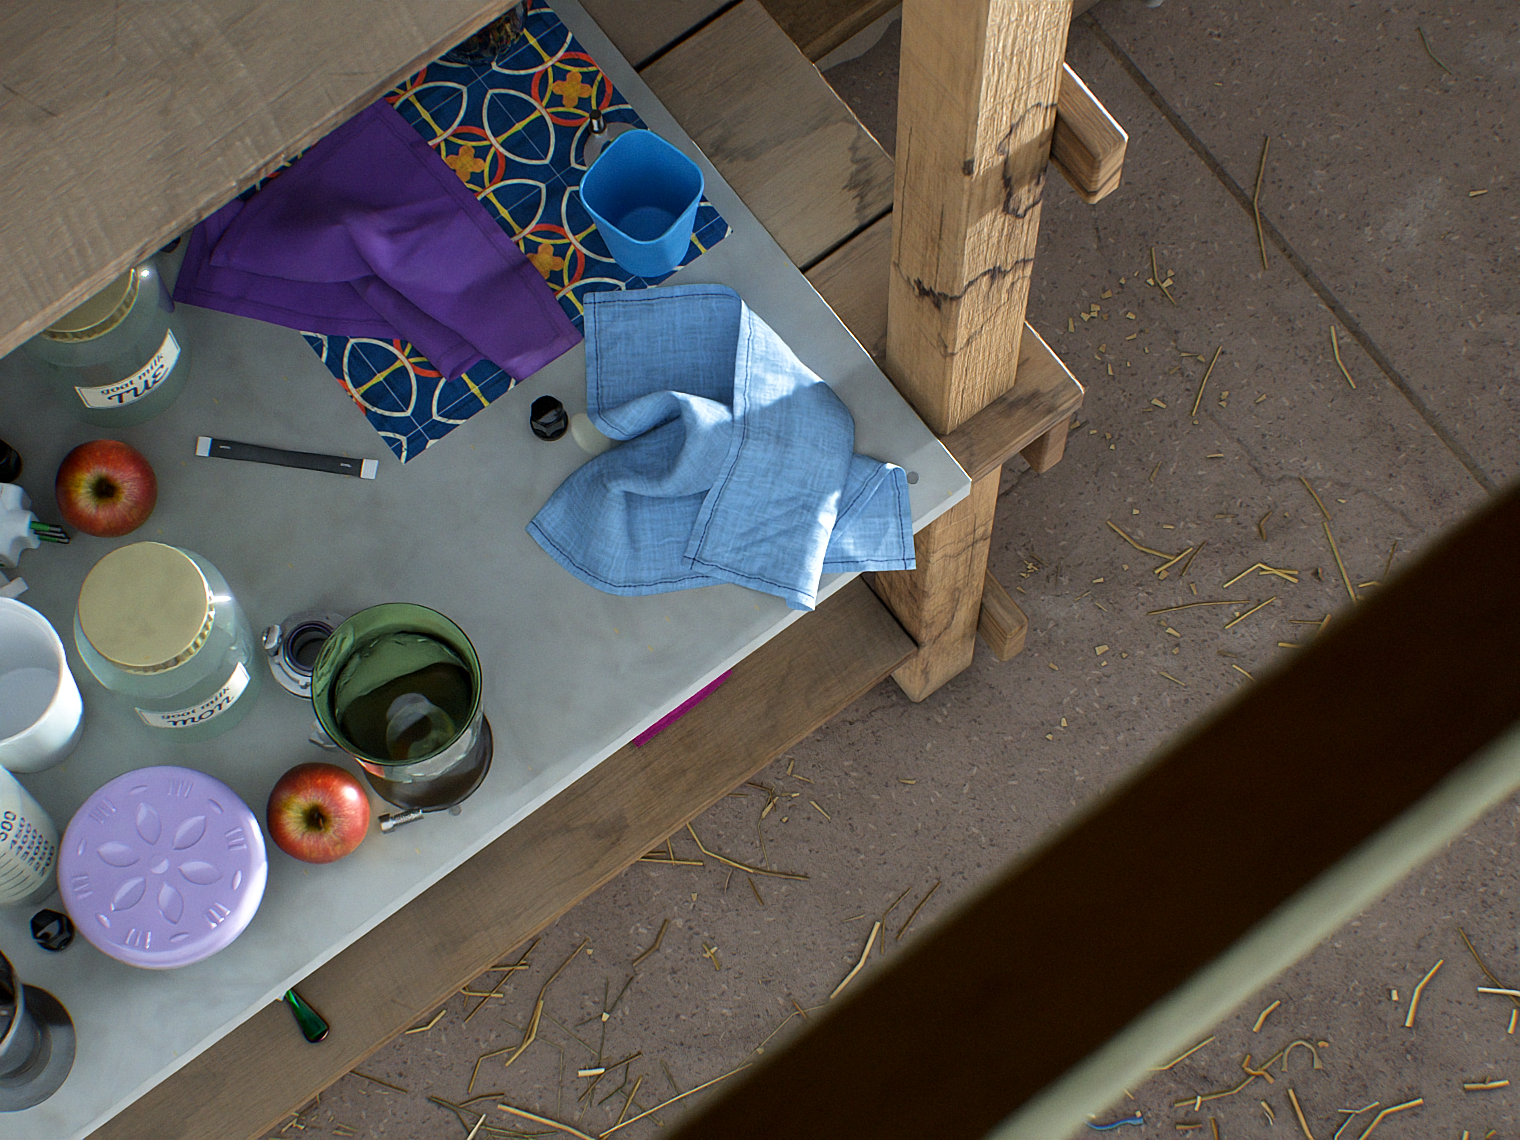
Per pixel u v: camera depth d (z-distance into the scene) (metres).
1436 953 3.037
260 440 2.381
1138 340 3.173
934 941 0.504
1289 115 3.224
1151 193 3.207
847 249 2.414
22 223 1.931
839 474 2.356
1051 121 1.958
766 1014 3.028
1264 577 3.119
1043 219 3.201
